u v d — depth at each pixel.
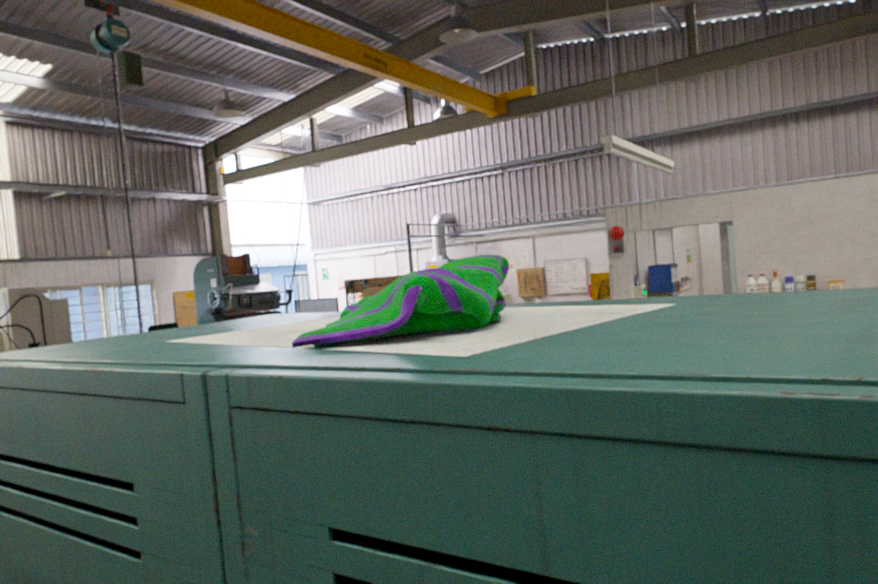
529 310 0.631
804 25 8.389
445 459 0.295
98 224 9.969
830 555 0.209
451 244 11.629
